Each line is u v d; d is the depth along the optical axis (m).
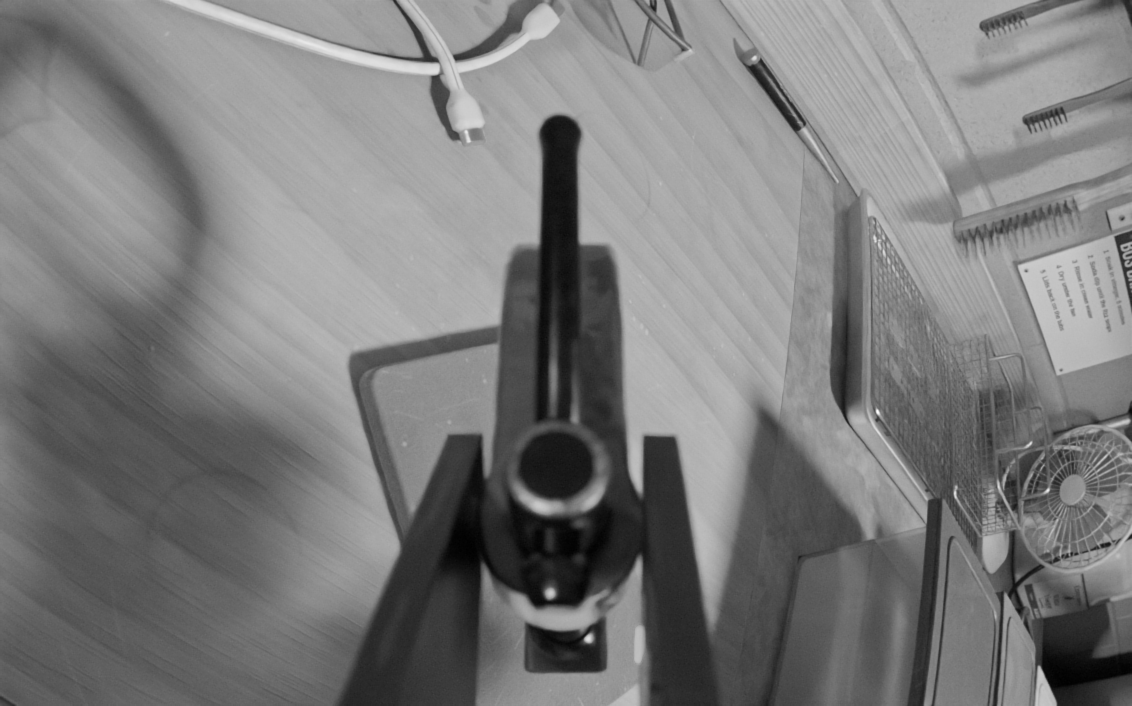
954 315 0.760
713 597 0.364
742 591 0.384
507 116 0.340
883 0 0.543
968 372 0.737
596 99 0.397
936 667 0.321
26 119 0.178
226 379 0.216
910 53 0.573
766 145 0.551
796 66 0.598
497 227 0.317
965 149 0.626
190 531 0.195
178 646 0.182
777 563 0.416
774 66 0.605
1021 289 0.728
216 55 0.234
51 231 0.181
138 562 0.181
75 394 0.179
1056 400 0.836
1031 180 0.620
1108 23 0.464
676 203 0.428
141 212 0.205
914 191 0.657
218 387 0.213
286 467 0.224
